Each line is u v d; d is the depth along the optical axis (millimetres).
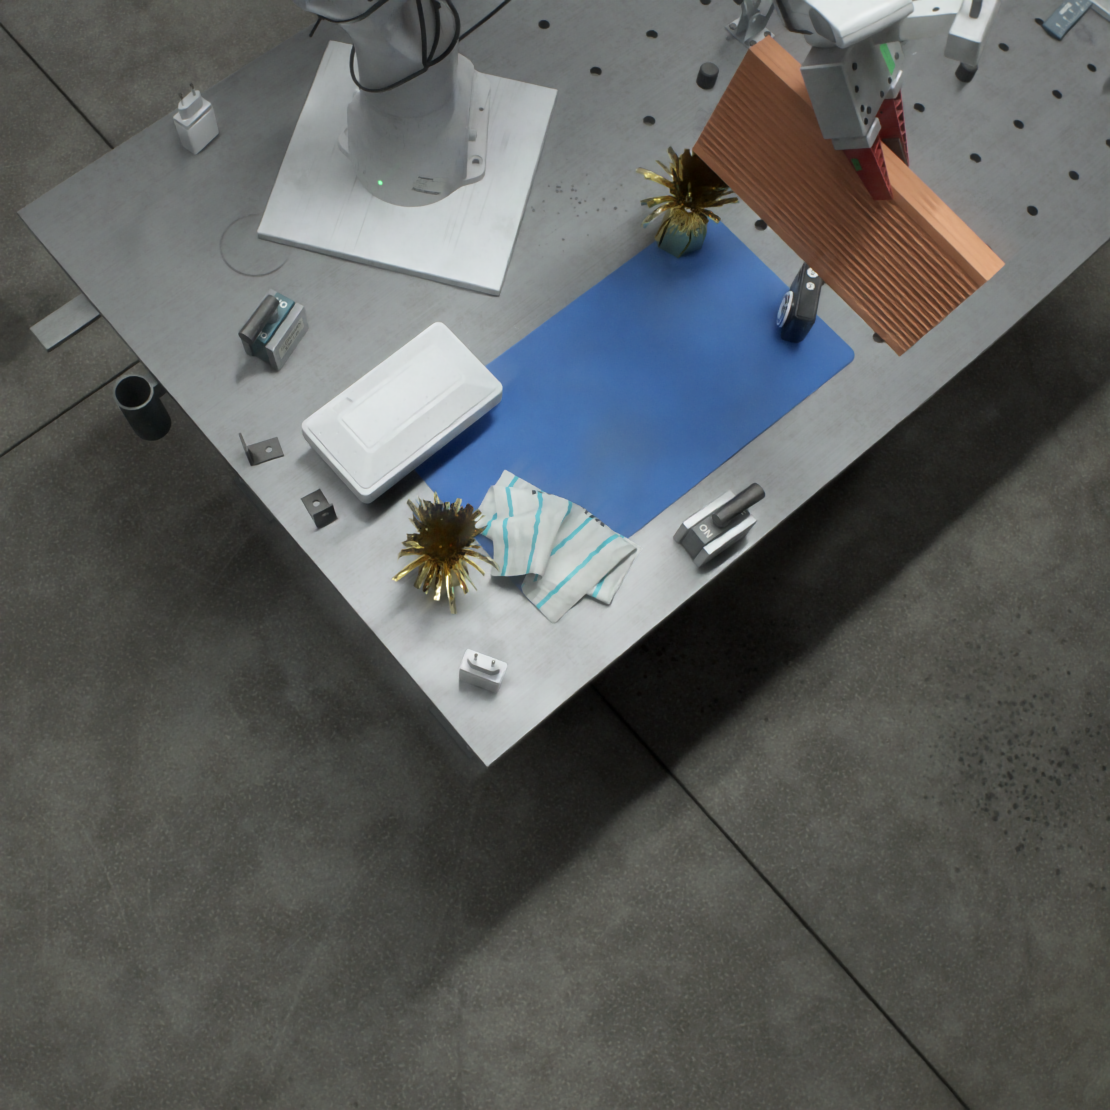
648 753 2026
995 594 2124
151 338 1300
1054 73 1444
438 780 2007
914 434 2219
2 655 2063
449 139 1270
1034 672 2080
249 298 1318
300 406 1278
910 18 797
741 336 1308
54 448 2185
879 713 2054
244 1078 1859
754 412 1280
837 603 2114
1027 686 2072
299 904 1942
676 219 1294
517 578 1218
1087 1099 1852
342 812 1988
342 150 1358
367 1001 1898
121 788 1996
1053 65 1448
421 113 1208
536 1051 1878
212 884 1950
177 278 1324
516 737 1170
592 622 1208
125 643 2073
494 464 1257
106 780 2000
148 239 1339
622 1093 1860
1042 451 2213
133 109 2421
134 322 1306
